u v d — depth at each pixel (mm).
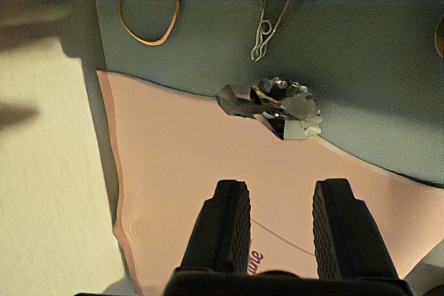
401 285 58
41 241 313
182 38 222
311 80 197
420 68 167
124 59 256
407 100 179
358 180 220
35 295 330
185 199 323
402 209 214
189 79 238
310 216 260
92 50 296
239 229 91
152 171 322
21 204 275
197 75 233
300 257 294
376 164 209
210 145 266
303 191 248
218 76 226
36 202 290
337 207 82
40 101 260
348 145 210
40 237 310
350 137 206
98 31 296
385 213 224
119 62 261
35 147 270
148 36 233
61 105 282
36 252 311
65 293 380
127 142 313
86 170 344
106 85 279
